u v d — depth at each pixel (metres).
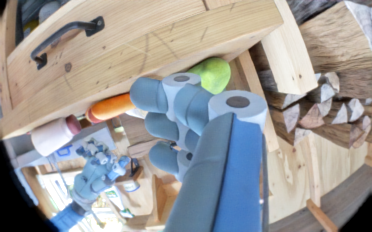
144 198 0.919
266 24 0.177
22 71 0.213
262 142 0.072
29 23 0.652
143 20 0.210
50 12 0.644
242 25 0.177
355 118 0.494
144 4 0.210
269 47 0.311
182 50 0.178
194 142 0.115
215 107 0.077
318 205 0.812
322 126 0.662
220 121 0.067
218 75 0.226
